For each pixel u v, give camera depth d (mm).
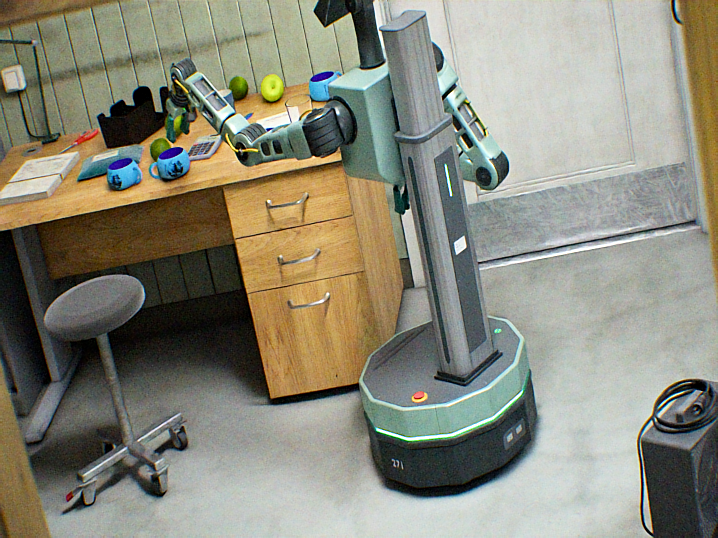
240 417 5867
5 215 5771
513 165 6269
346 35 6078
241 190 5599
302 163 5520
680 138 6145
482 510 5026
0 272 6189
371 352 5748
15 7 2070
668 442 4476
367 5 4906
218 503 5426
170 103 5301
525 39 6099
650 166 6195
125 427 5631
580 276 6123
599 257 6211
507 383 5098
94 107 6284
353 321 5716
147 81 6225
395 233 6318
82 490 5602
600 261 6183
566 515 4896
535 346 5776
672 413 4592
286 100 6037
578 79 6127
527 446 5260
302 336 5757
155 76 6215
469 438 5064
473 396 5033
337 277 5667
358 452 5480
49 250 6321
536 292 6104
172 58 6183
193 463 5680
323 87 5896
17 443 2421
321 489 5346
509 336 5272
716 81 2001
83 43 6203
